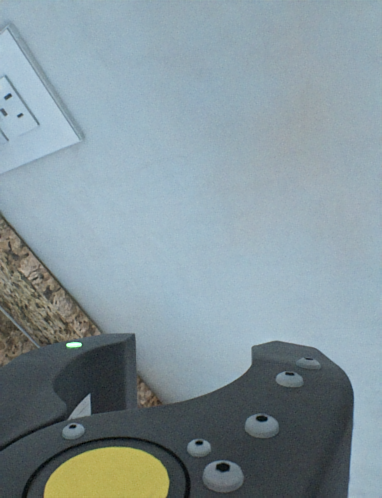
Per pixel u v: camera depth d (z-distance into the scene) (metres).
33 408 0.080
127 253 0.340
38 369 0.098
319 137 0.207
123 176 0.281
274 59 0.190
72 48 0.229
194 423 0.074
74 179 0.303
